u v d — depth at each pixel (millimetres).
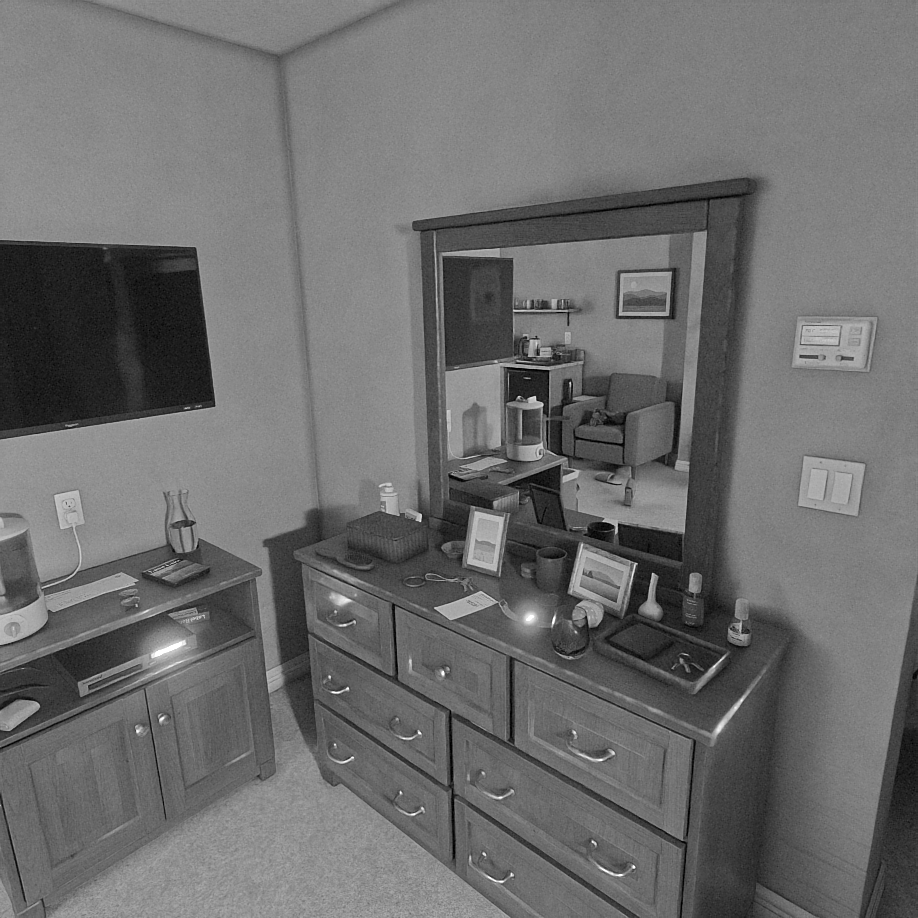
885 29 1170
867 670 1411
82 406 1924
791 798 1590
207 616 2165
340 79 2137
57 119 1856
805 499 1418
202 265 2229
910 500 1291
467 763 1636
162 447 2226
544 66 1633
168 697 1887
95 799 1778
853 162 1241
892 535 1325
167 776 1925
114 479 2126
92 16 1881
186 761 1971
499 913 1732
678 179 1467
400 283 2143
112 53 1932
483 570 1803
